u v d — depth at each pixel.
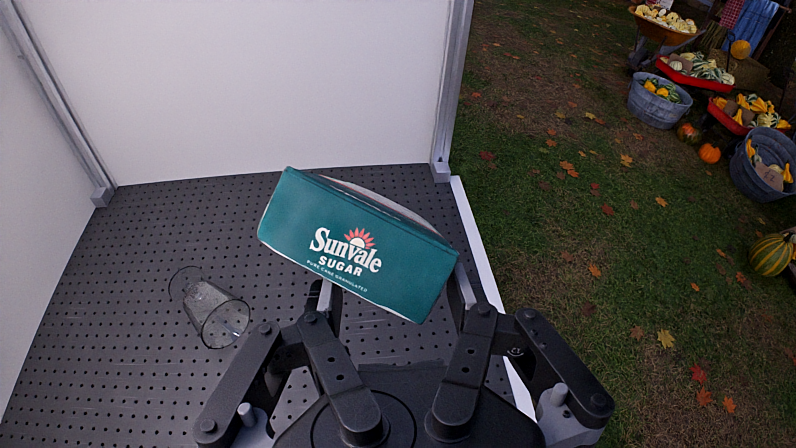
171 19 0.578
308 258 0.165
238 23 0.615
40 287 0.583
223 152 0.833
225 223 0.781
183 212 0.796
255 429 0.107
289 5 0.608
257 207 0.818
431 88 0.790
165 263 0.698
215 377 0.556
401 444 0.097
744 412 1.150
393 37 0.689
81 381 0.513
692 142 2.427
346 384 0.111
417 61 0.736
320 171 0.911
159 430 0.484
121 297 0.634
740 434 1.091
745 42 3.286
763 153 2.167
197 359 0.572
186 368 0.559
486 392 0.113
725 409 1.161
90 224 0.754
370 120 0.833
